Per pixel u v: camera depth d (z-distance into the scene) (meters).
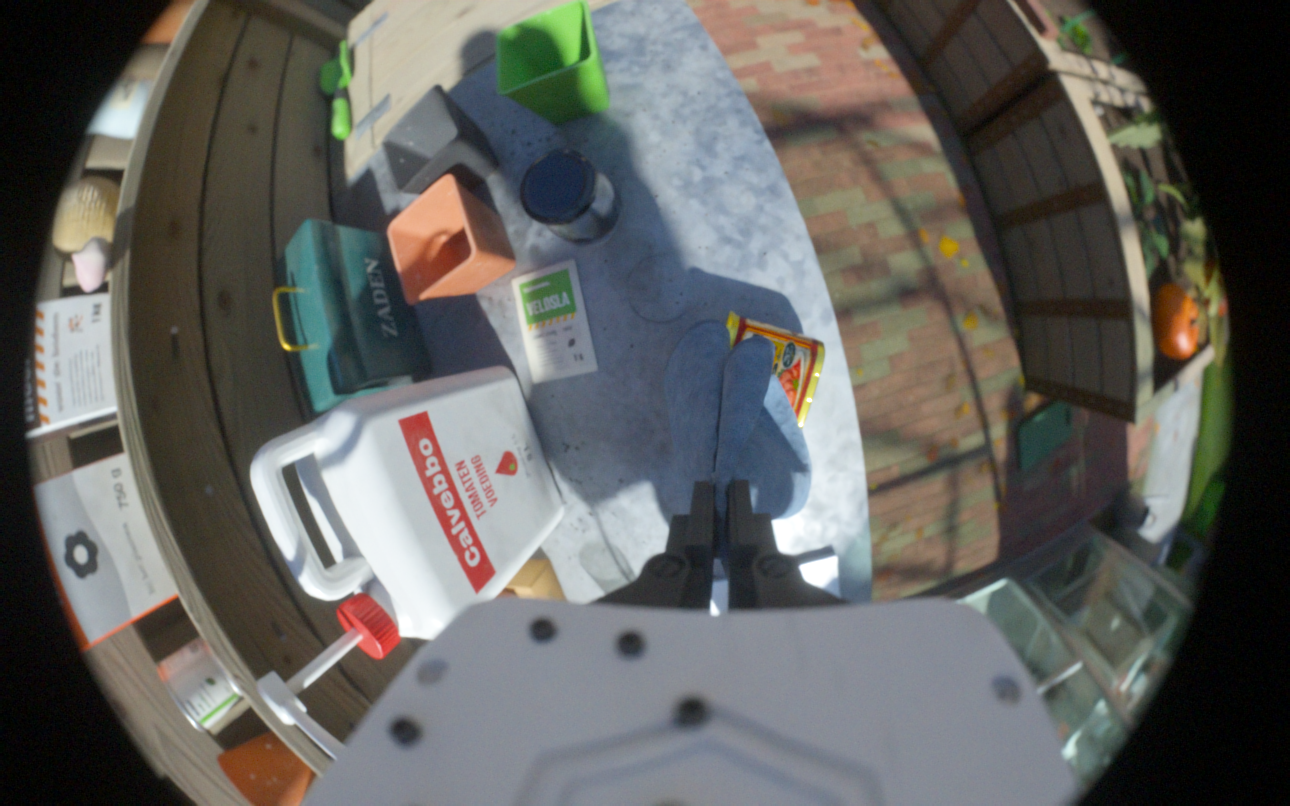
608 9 0.266
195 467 0.187
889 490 1.122
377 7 0.320
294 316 0.279
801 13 0.808
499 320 0.371
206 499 0.191
